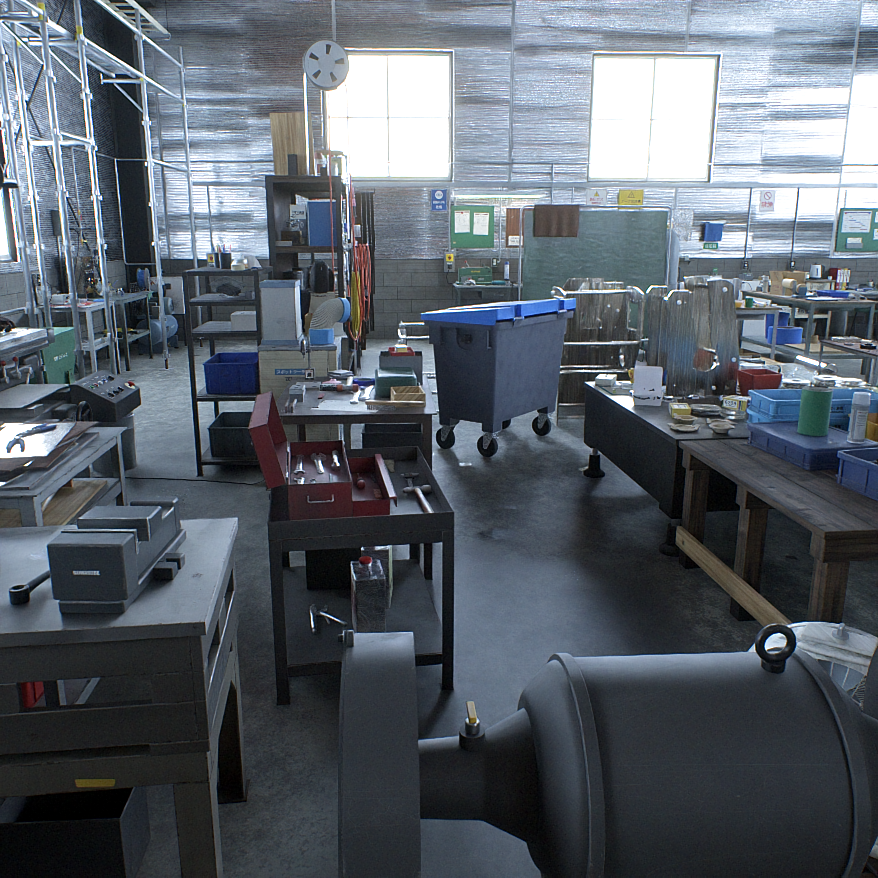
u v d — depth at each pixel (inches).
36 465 96.40
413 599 130.25
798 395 163.69
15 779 67.08
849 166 477.92
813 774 36.85
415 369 167.45
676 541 157.03
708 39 455.91
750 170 475.18
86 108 283.20
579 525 179.25
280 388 185.37
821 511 114.78
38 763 67.02
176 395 320.58
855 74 465.19
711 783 36.51
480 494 200.30
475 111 458.25
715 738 37.35
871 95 468.60
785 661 40.54
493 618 136.27
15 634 63.15
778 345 394.21
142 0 424.18
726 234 483.66
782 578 151.93
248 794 93.74
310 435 188.52
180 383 345.75
